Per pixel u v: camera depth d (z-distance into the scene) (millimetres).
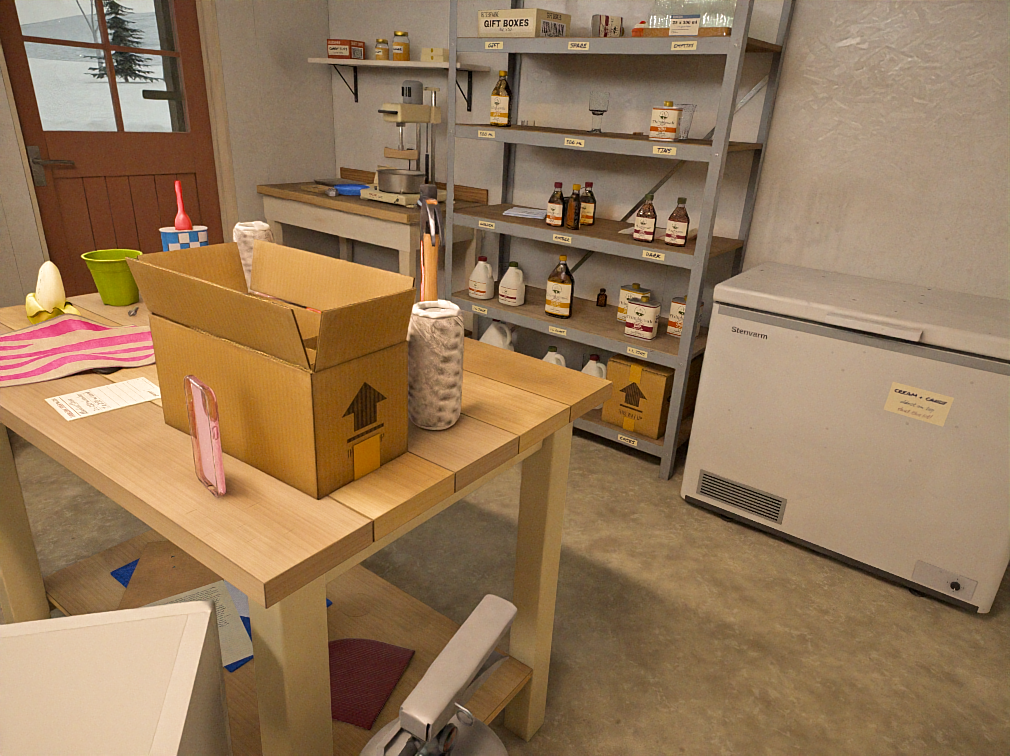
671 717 1681
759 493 2342
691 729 1653
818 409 2151
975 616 2095
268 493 896
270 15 3474
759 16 2494
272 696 911
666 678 1792
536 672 1525
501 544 2281
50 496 2416
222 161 3525
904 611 2094
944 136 2272
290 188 3542
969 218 2291
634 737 1622
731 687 1778
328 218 3358
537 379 1309
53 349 1310
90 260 1520
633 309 2692
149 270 923
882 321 1974
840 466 2160
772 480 2305
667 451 2693
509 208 3199
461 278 3680
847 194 2478
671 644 1904
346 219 3282
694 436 2434
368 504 883
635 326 2708
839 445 2144
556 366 1379
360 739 1326
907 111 2311
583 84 2962
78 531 2240
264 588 738
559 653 1849
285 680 879
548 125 3116
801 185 2559
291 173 3801
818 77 2435
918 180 2344
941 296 2220
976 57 2174
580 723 1649
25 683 751
